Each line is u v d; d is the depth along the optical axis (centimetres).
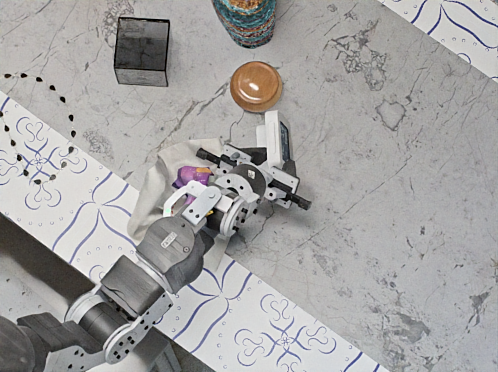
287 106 201.7
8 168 199.4
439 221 197.9
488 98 202.2
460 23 204.9
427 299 195.3
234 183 180.8
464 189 199.0
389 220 197.9
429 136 200.8
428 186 199.1
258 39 200.4
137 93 202.0
